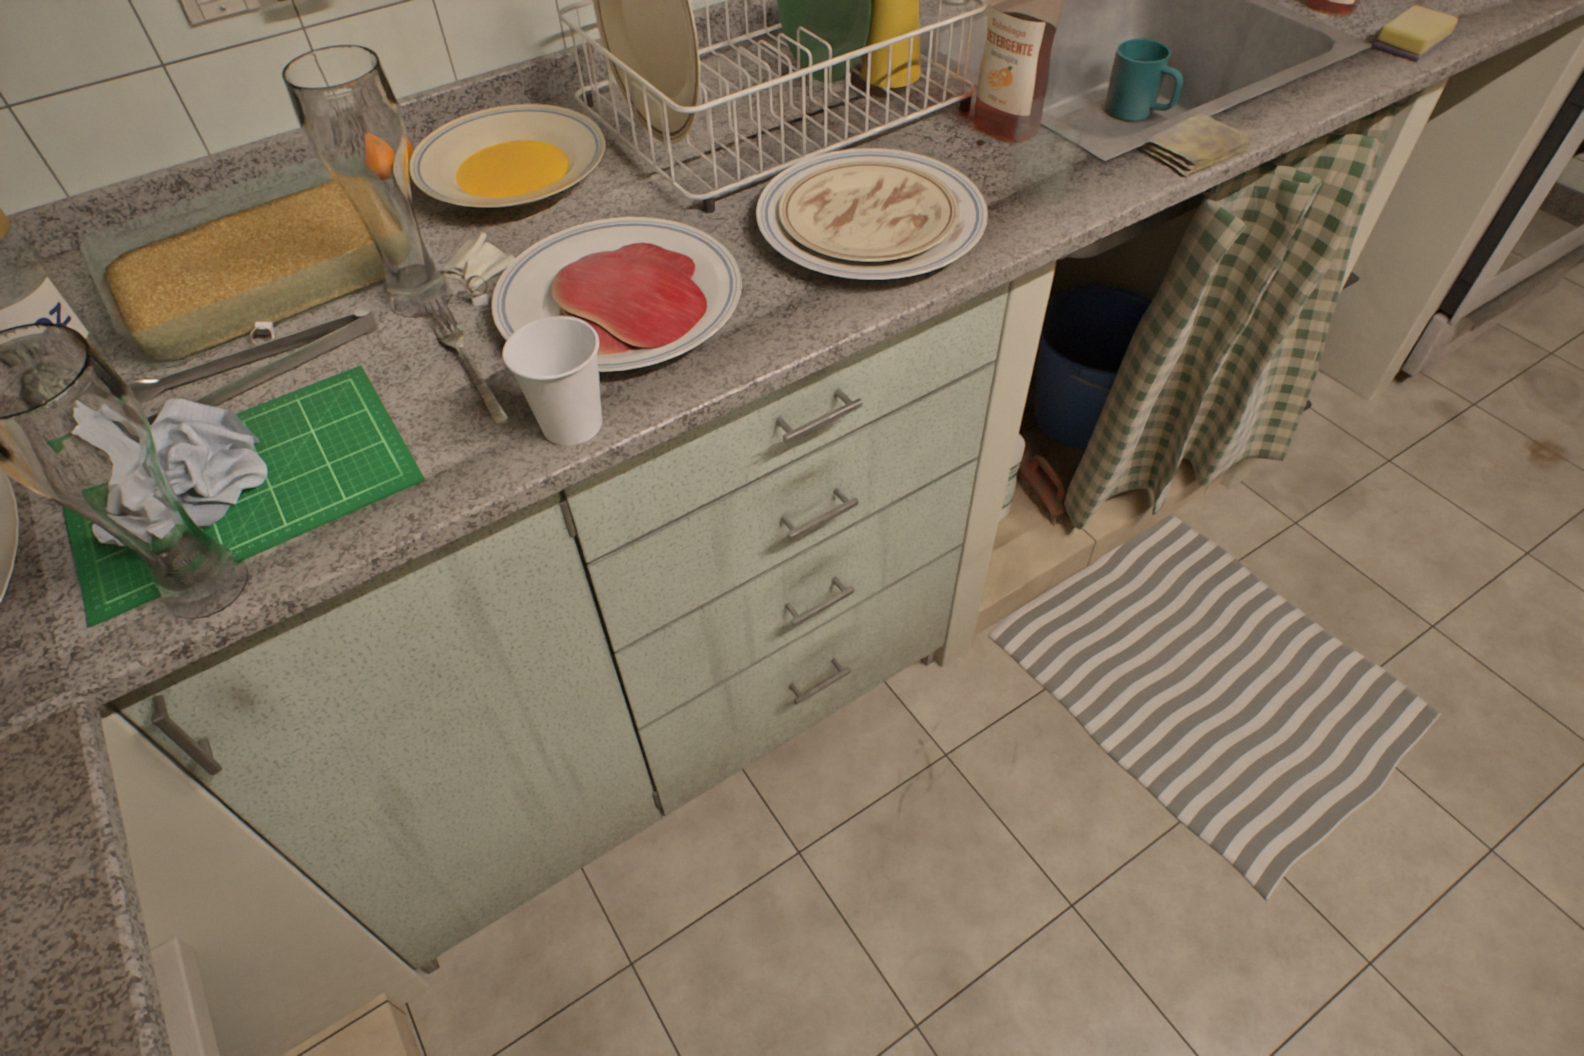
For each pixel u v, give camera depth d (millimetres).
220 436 836
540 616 1002
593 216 1086
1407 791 1565
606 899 1486
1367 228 1540
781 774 1611
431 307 967
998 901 1470
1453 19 1282
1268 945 1420
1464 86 1712
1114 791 1578
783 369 914
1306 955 1410
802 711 1517
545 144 1158
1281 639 1751
